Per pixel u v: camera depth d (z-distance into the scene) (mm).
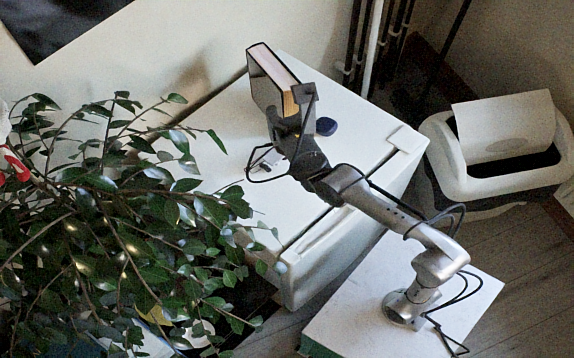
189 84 1507
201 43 1407
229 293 1734
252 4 1440
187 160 976
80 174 929
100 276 925
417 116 2405
